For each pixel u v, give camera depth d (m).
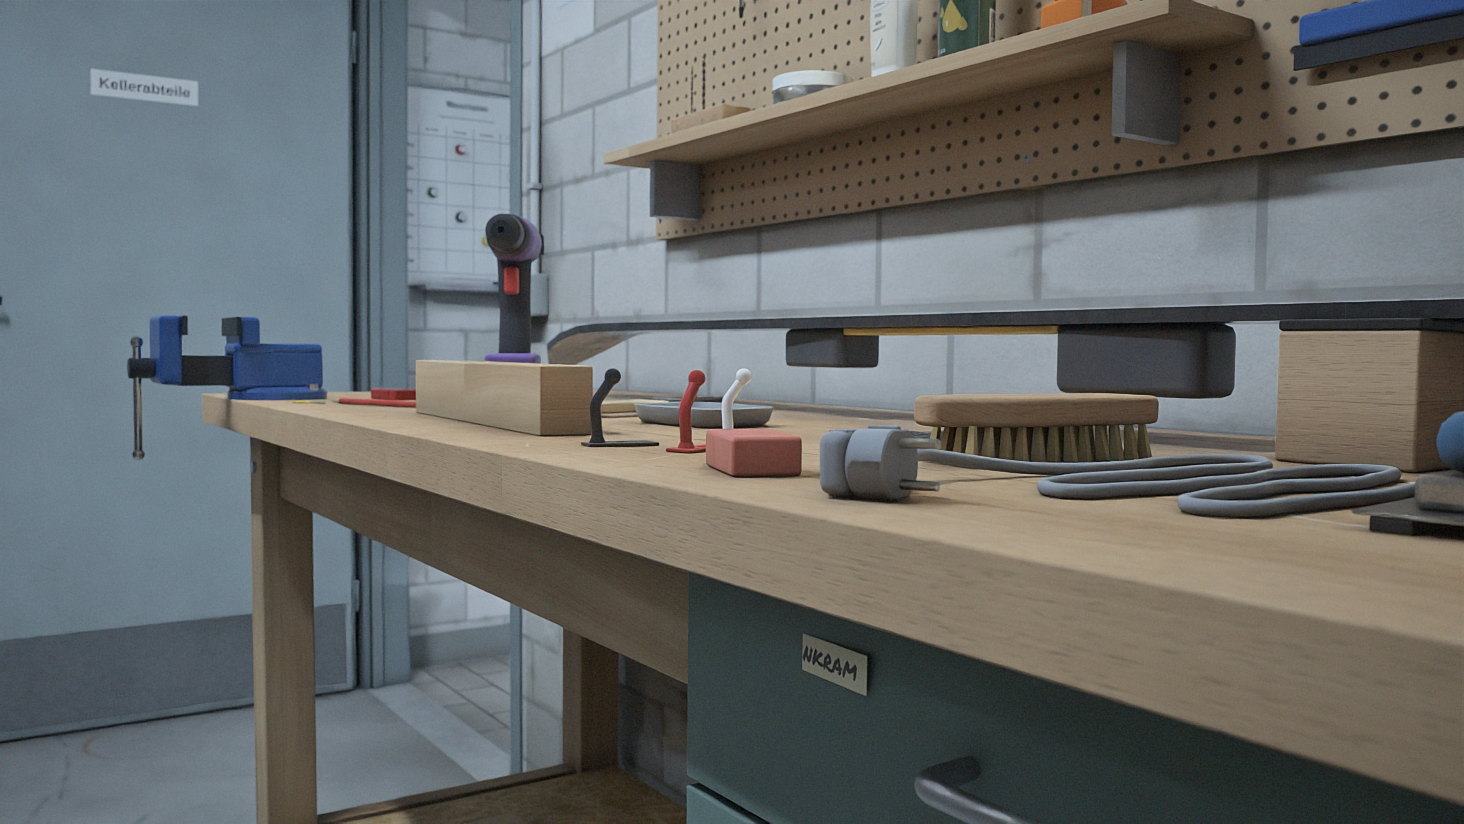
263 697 1.597
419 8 3.319
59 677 2.763
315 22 3.024
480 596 3.518
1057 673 0.377
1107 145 1.105
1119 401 0.720
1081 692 0.442
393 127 3.166
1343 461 0.710
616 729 1.912
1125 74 0.994
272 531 1.588
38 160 2.685
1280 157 0.982
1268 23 0.966
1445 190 0.873
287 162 3.003
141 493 2.847
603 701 1.896
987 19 1.149
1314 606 0.313
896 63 1.239
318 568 3.102
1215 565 0.373
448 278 3.399
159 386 2.858
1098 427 0.724
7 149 2.648
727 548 0.535
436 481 0.850
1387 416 0.687
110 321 2.789
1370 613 0.304
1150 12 0.925
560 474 0.678
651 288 1.863
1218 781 0.394
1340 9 0.897
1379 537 0.435
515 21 2.264
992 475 0.645
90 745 2.708
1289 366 0.738
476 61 3.424
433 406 1.152
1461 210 0.864
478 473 0.782
